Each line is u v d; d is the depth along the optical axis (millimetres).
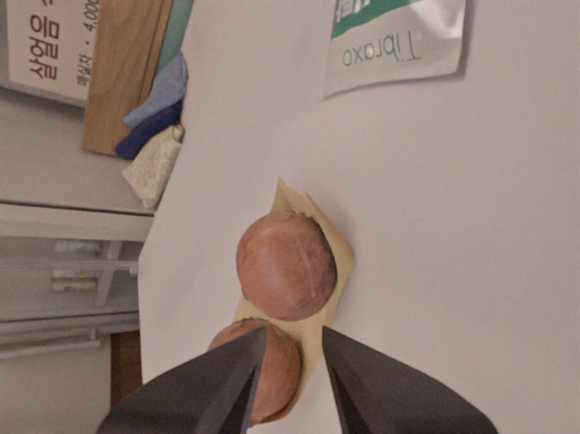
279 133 317
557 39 140
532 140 143
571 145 132
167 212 635
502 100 155
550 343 132
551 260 134
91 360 1097
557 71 138
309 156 274
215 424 74
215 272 414
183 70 702
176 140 661
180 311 512
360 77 224
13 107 890
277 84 330
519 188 145
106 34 705
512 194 147
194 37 682
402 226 192
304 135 283
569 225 130
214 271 417
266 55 355
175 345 516
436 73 176
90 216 771
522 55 150
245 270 196
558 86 138
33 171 781
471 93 167
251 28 394
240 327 239
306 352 252
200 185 492
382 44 202
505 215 149
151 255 709
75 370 1057
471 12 171
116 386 1077
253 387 114
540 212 138
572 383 125
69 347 1025
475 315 155
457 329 161
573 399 125
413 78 189
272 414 248
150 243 728
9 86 828
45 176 787
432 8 172
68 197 778
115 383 1081
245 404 105
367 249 213
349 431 97
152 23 717
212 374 85
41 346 993
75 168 848
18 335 988
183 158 580
